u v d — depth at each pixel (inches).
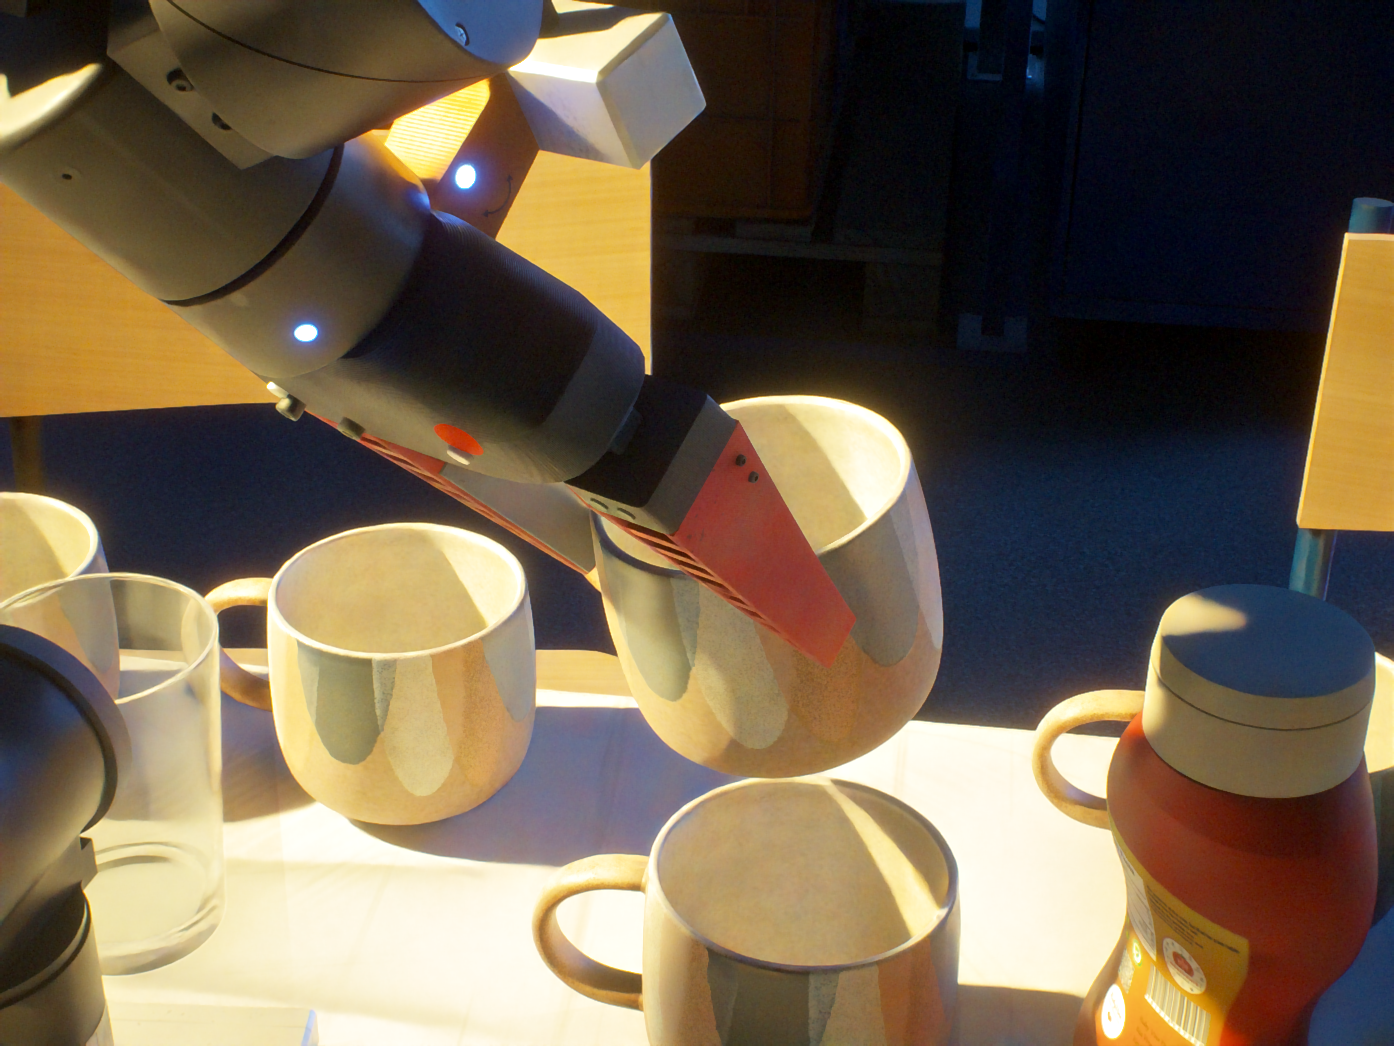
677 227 111.54
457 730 28.26
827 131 120.38
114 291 49.73
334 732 28.18
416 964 27.21
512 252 17.82
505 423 17.43
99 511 95.85
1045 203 128.99
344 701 27.88
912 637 22.58
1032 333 113.02
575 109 18.11
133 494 97.22
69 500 96.69
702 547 18.57
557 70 17.94
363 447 101.32
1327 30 98.40
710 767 23.26
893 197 114.14
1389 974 27.22
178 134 15.75
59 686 21.31
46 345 50.12
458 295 17.51
